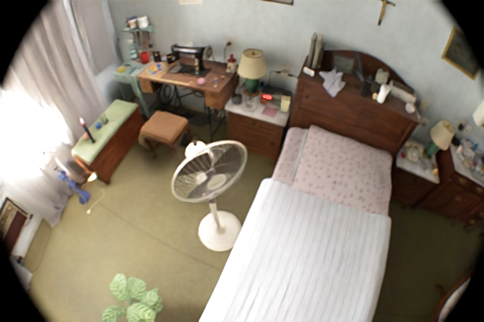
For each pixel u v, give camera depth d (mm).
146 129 1932
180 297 1525
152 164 2253
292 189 1479
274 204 1409
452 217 1676
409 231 1802
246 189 2106
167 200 2024
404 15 1005
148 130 1926
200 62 1791
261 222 1340
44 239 1650
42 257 1526
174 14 1716
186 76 1872
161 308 1314
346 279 1121
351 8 1177
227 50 1888
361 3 1110
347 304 1028
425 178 1489
